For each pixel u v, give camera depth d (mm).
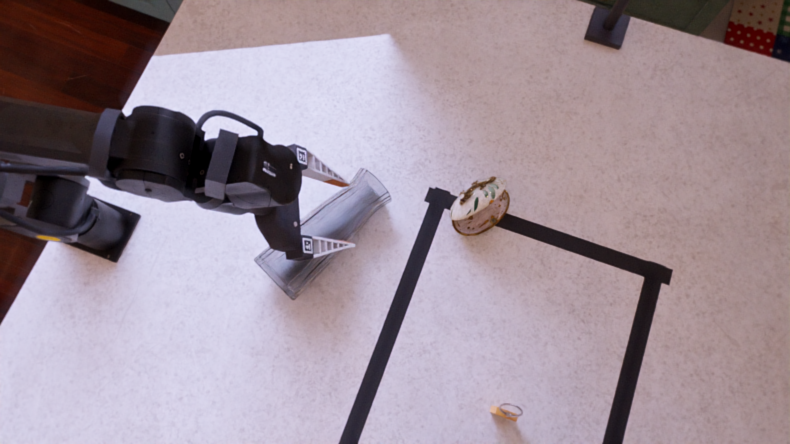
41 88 1913
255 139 498
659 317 790
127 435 758
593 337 784
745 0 1479
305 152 694
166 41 920
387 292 805
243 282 811
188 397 770
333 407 764
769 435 748
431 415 759
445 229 829
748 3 1477
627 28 915
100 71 1928
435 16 926
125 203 846
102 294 810
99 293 810
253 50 914
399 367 777
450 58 905
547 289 803
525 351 780
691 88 885
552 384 768
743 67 893
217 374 777
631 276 806
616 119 872
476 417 758
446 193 843
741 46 1444
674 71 893
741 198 836
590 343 782
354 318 795
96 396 772
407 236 827
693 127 867
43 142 460
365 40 916
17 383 778
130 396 771
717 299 796
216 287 810
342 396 767
